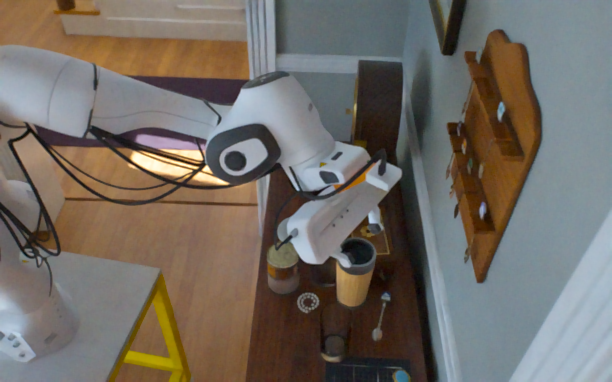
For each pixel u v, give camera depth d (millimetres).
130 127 832
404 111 1570
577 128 580
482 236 853
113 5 3505
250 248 2360
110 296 1344
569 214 591
